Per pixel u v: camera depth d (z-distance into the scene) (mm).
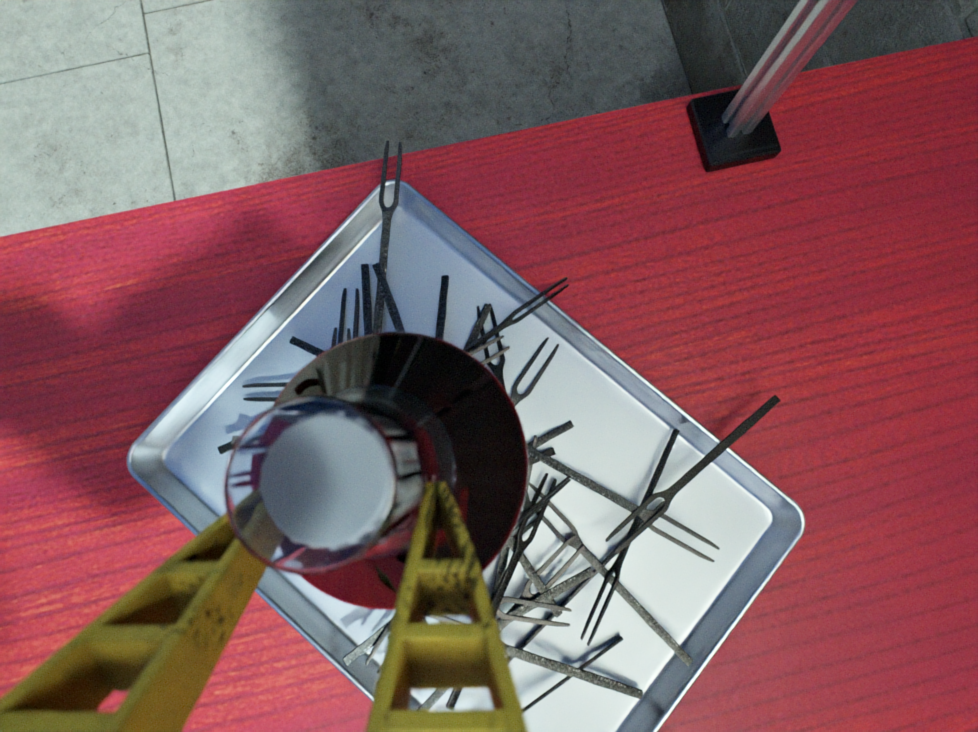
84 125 1252
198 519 358
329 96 1271
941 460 385
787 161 418
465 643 87
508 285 391
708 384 391
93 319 392
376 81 1278
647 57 1297
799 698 360
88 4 1298
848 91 427
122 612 93
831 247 408
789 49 320
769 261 405
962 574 373
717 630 350
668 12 1307
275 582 358
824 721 358
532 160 415
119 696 354
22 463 376
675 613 366
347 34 1296
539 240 405
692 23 1215
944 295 403
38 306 393
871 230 410
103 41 1284
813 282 403
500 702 78
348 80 1278
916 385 393
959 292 404
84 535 369
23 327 390
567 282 401
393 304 353
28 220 1216
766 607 368
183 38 1288
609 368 382
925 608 370
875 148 420
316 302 395
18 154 1239
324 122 1261
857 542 375
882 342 397
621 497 358
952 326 400
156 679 81
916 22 694
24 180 1230
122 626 90
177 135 1251
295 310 393
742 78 1084
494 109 1272
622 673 360
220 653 99
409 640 87
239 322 393
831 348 396
